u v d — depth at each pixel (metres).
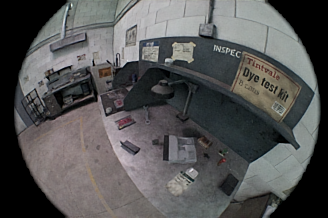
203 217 0.183
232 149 0.563
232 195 0.269
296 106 0.132
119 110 0.827
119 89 1.187
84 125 1.559
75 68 1.687
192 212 0.223
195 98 0.703
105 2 0.735
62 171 0.572
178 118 0.802
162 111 0.888
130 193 0.771
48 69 0.892
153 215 0.531
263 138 0.344
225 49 0.372
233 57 0.362
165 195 0.318
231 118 0.517
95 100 2.290
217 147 0.594
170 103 0.974
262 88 0.219
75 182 0.568
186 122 0.796
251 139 0.421
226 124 0.561
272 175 0.245
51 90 1.086
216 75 0.498
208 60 0.491
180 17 0.451
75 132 1.339
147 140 0.610
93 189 0.631
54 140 0.936
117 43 1.749
